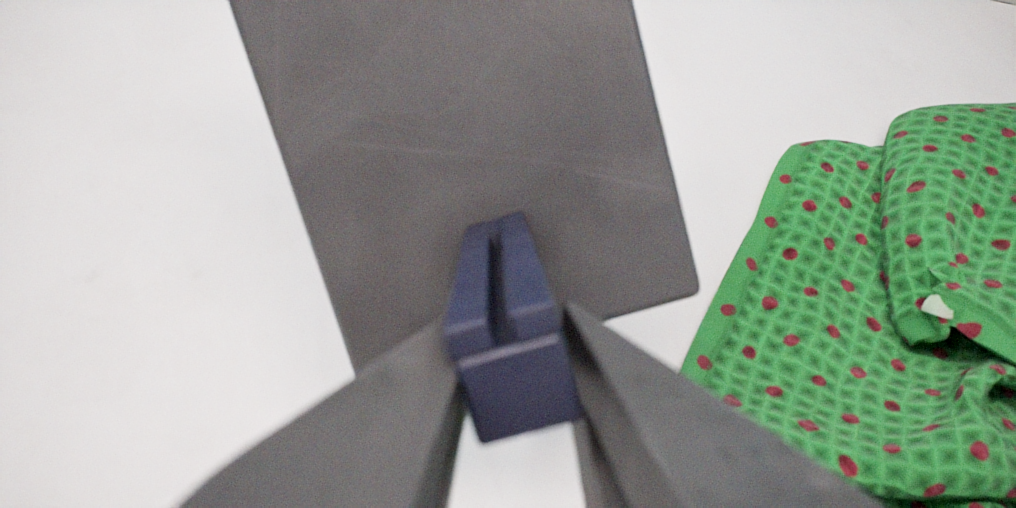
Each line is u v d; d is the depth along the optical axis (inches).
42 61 13.38
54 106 12.78
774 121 14.28
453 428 3.71
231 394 10.06
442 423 3.14
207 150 12.53
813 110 14.57
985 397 10.73
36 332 10.32
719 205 12.89
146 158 12.30
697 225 12.57
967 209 11.88
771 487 2.72
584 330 4.20
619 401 3.40
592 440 4.02
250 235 11.60
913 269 11.40
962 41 16.38
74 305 10.62
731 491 2.69
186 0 14.73
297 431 2.88
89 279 10.88
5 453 9.33
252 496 2.46
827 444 9.62
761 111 14.41
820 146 13.48
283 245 11.55
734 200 12.99
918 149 12.71
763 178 13.36
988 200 11.99
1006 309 10.46
